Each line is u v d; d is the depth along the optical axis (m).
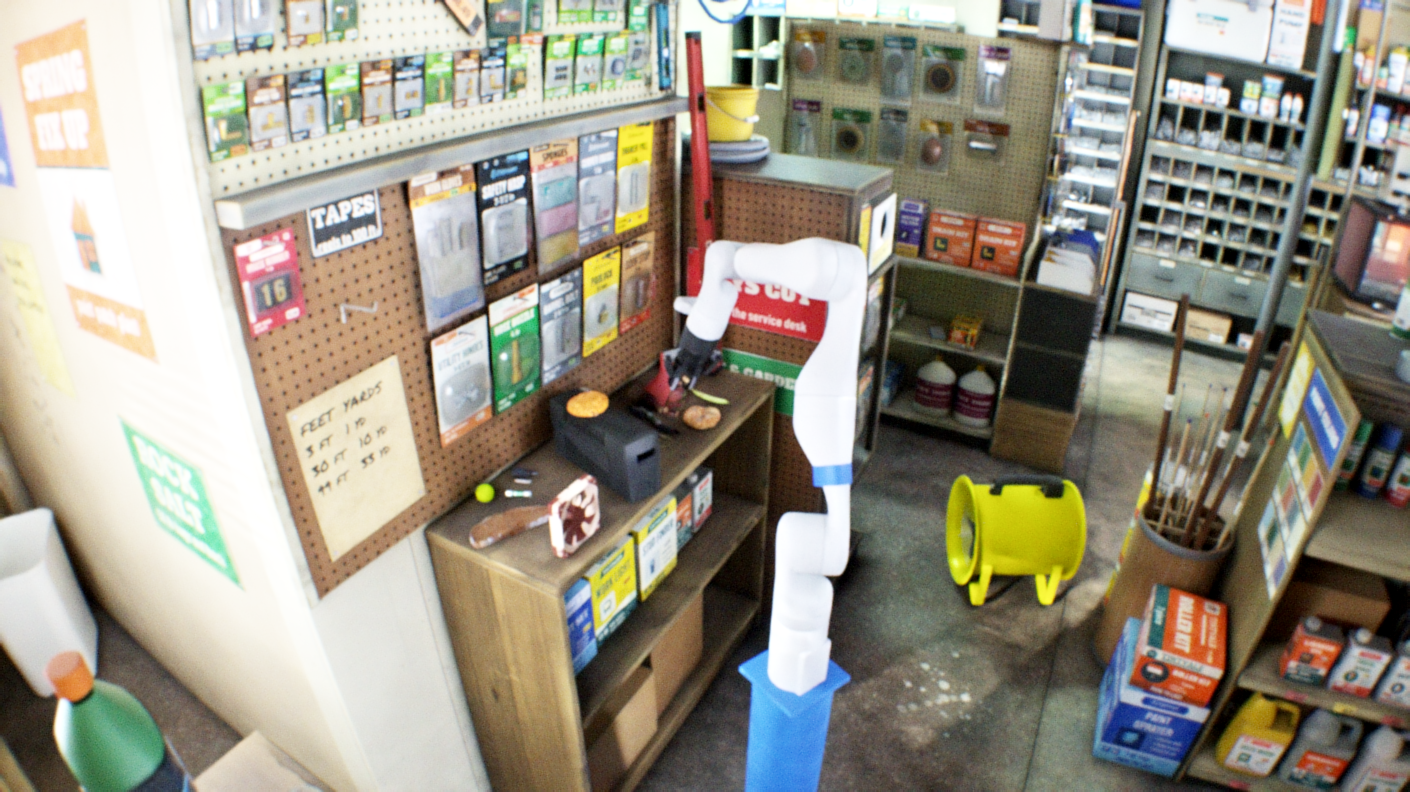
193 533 1.436
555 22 1.460
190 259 0.996
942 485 3.340
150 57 0.862
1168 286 4.656
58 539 2.097
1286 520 1.687
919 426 3.735
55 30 0.976
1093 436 3.749
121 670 2.145
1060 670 2.374
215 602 1.556
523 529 1.526
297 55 0.985
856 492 3.282
